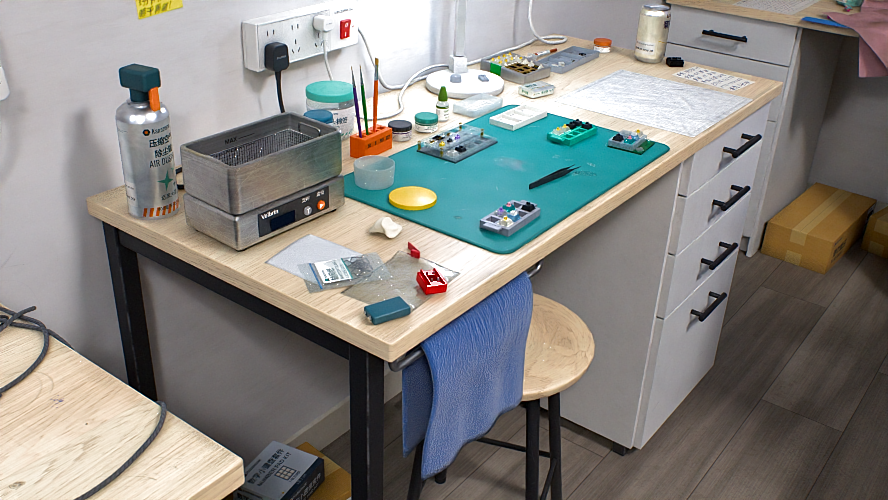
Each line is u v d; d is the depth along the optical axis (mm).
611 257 1725
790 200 2910
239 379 1614
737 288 2548
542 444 1919
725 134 1656
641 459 1887
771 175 2610
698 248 1745
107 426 768
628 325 1758
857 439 1970
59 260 1232
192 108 1335
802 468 1880
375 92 1334
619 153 1425
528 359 1400
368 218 1191
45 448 740
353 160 1367
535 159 1389
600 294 1773
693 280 1787
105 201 1208
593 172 1351
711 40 2534
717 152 1651
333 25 1438
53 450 738
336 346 1014
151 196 1148
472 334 1099
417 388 1121
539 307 1540
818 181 3039
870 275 2646
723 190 1758
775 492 1812
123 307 1286
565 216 1211
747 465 1882
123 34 1201
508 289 1165
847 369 2209
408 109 1585
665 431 1972
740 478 1846
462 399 1116
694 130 1539
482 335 1112
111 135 1236
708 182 1664
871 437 1978
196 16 1288
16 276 1186
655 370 1772
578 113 1599
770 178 2611
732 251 1828
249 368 1627
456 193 1265
